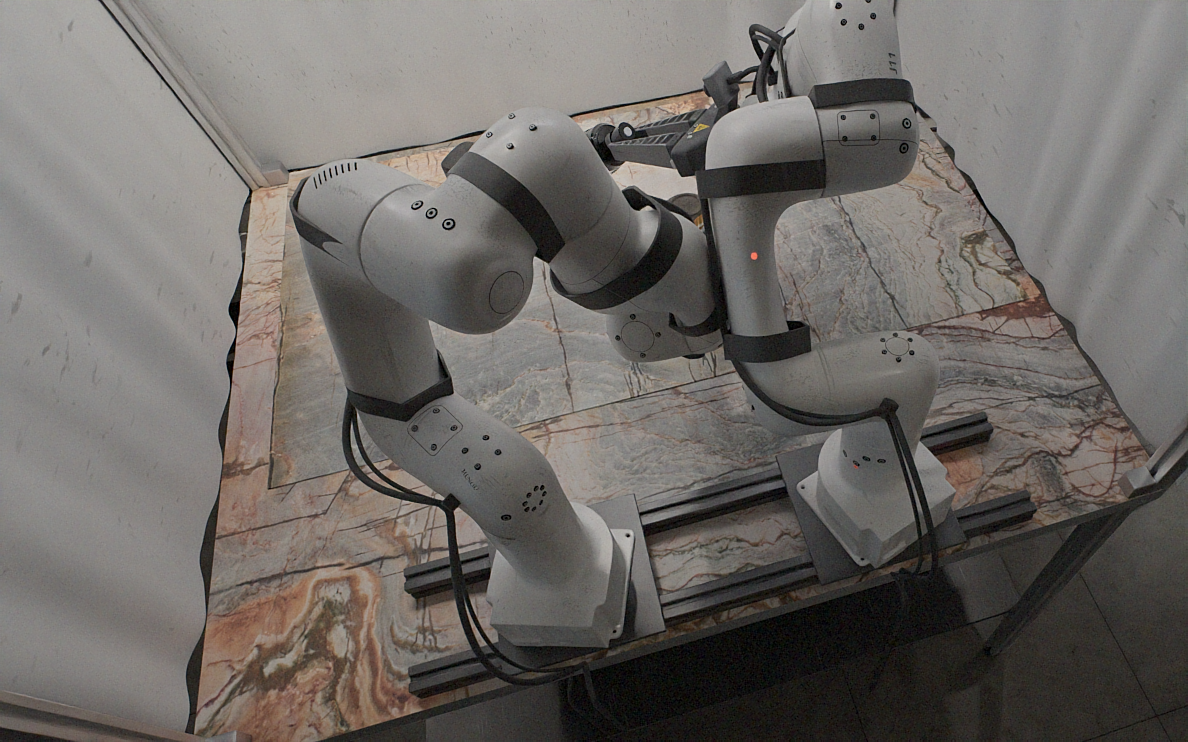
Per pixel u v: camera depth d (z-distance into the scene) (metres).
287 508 0.919
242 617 0.845
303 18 1.089
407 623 0.838
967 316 1.063
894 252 1.130
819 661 1.365
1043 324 1.053
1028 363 1.017
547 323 1.067
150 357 0.887
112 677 0.707
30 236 0.756
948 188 1.205
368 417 0.599
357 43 1.135
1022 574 1.687
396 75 1.184
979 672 1.573
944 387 0.998
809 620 1.407
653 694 1.339
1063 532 1.740
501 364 1.029
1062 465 0.931
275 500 0.925
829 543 0.842
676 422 0.976
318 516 0.912
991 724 1.516
